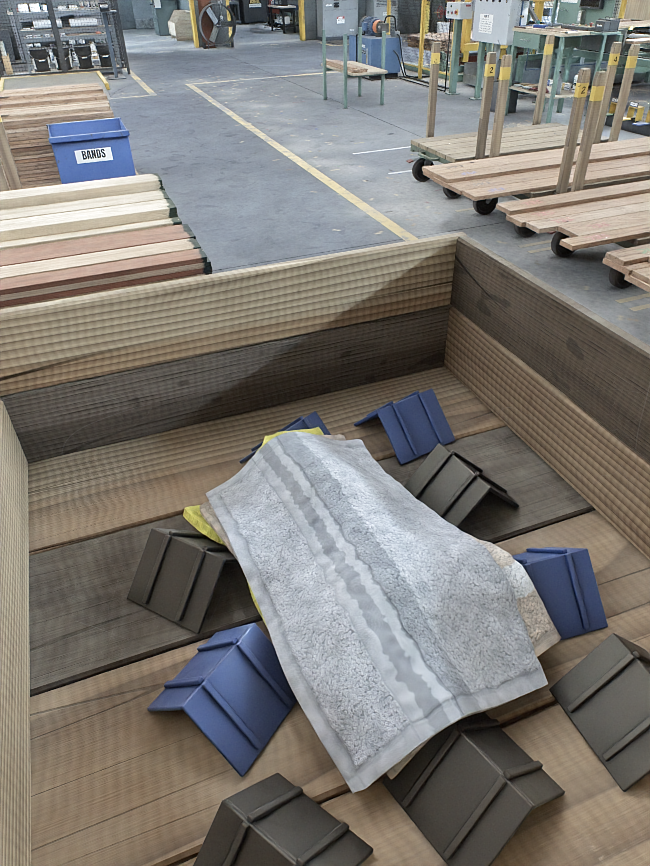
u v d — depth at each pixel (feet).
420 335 2.123
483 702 1.098
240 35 56.646
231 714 1.146
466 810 1.020
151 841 1.056
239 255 14.047
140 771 1.149
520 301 1.733
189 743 1.188
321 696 1.129
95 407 1.833
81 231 9.234
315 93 30.958
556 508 1.668
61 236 9.082
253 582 1.358
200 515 1.605
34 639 1.380
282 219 15.941
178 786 1.126
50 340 1.675
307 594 1.279
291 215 16.175
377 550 1.284
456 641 1.179
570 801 1.091
